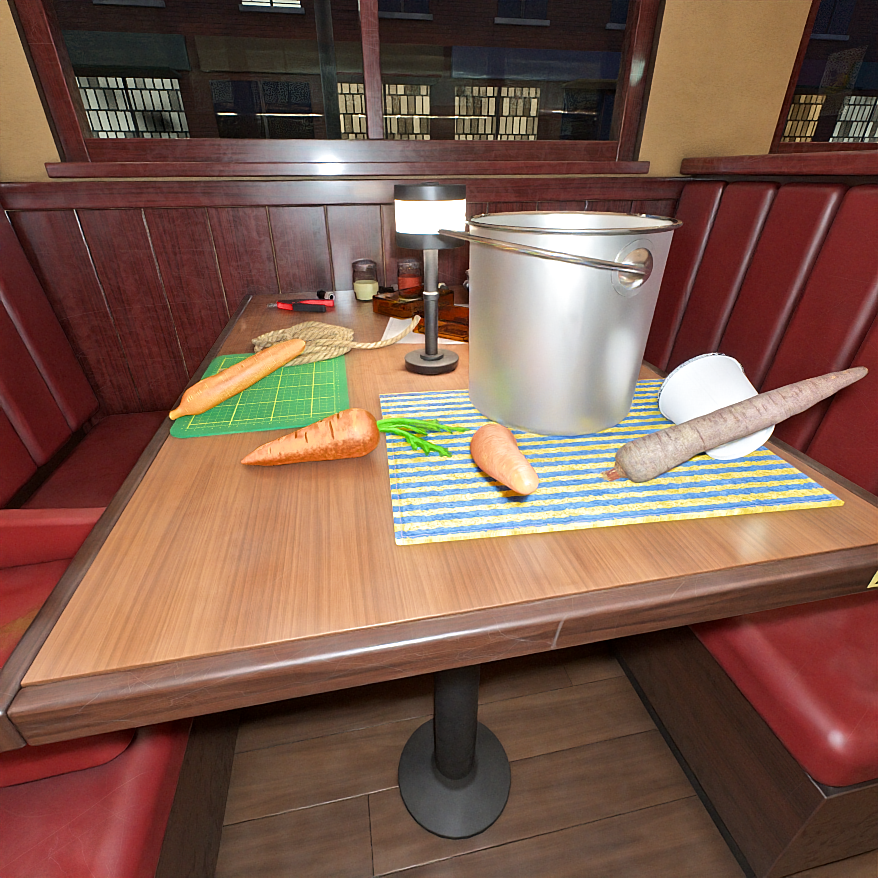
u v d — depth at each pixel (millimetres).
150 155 1097
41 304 1121
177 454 543
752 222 1109
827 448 952
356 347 839
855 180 915
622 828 855
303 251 1227
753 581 371
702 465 509
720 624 717
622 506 448
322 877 798
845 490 475
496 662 1146
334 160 1172
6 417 953
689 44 1181
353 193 1180
